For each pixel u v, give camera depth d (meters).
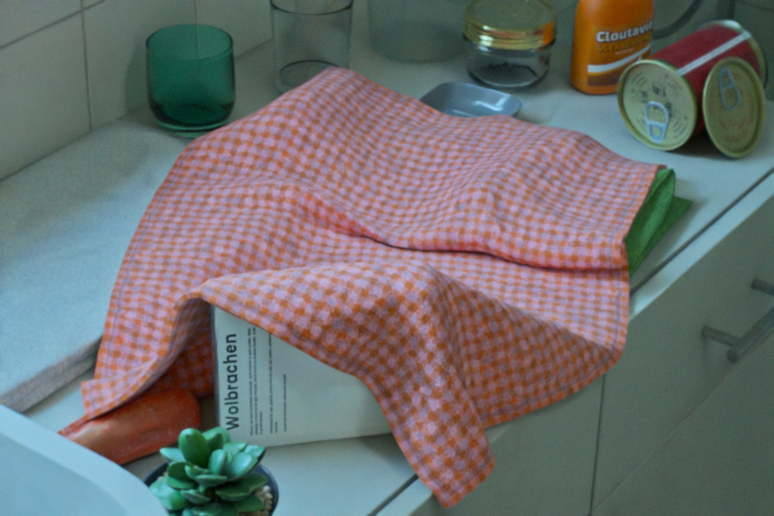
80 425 1.256
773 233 1.655
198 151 1.583
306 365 1.260
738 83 1.675
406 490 1.258
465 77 1.801
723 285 1.592
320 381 1.270
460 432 1.251
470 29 1.750
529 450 1.367
